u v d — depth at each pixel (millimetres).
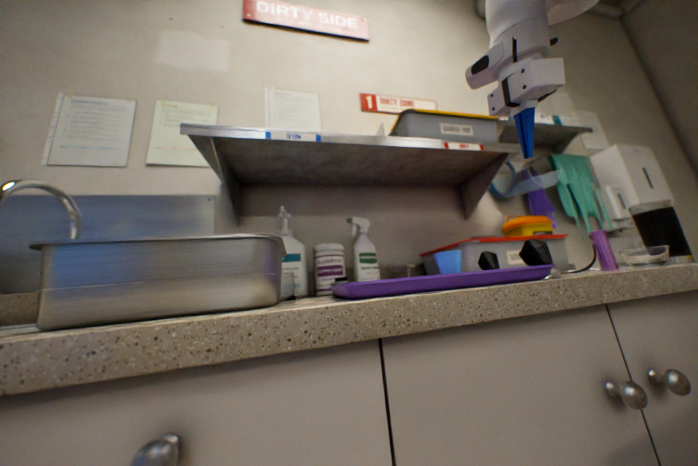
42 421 200
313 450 237
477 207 1090
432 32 1335
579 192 1137
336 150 721
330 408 250
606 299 321
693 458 334
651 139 1552
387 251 935
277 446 232
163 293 278
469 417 280
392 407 264
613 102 1564
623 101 1594
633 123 1553
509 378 303
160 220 779
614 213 1170
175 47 955
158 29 959
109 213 751
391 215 980
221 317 215
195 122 891
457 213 1056
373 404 260
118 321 264
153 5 982
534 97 397
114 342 193
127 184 788
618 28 1845
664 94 1681
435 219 1022
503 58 402
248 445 227
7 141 743
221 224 822
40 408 202
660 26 1686
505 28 393
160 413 219
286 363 252
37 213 709
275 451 230
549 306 297
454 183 1058
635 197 1178
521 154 1244
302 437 238
